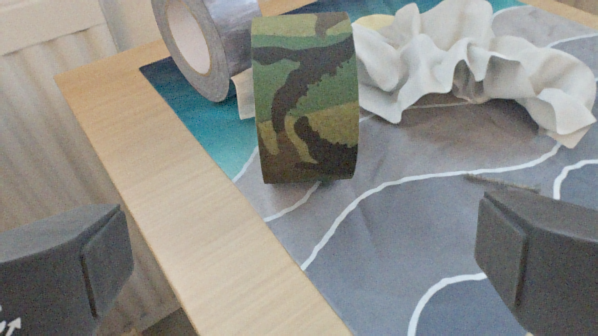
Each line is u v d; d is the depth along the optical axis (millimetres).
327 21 246
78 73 420
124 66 425
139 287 756
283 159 246
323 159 248
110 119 368
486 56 300
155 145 343
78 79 413
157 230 284
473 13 384
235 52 312
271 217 287
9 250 73
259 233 279
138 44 599
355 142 240
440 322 233
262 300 247
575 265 70
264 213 289
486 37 381
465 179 303
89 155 542
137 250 697
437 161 316
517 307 81
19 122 473
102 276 85
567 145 317
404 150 326
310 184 306
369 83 382
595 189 292
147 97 388
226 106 373
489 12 384
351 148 243
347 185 304
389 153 324
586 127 313
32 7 411
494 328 230
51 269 74
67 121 498
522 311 80
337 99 230
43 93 468
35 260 72
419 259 260
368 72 357
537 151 319
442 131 339
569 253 70
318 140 239
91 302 82
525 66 344
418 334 229
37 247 74
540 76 344
